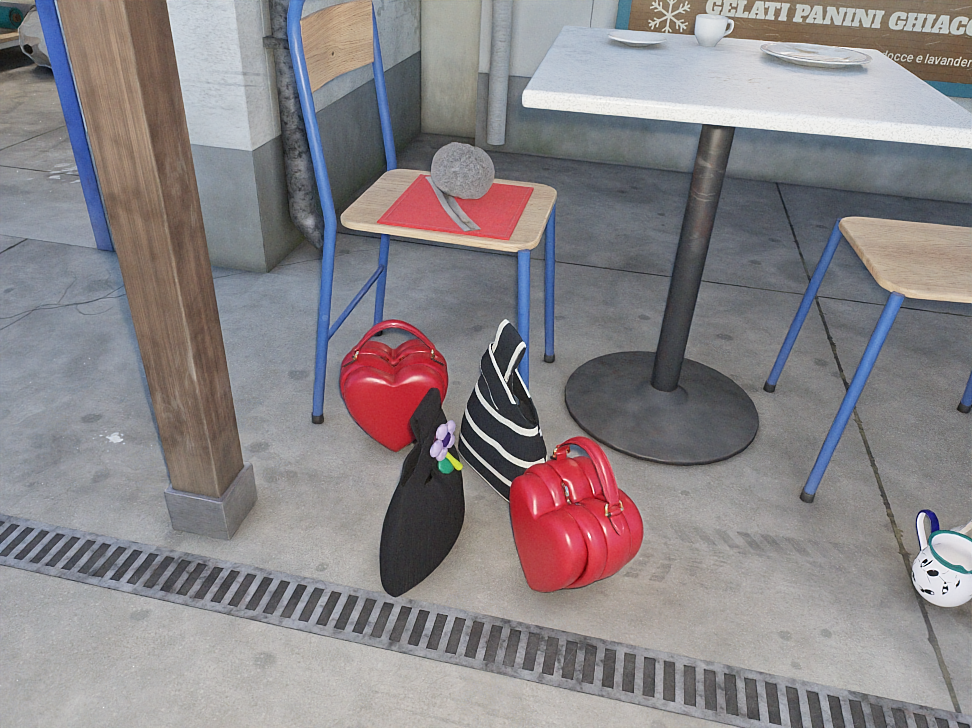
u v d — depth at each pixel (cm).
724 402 171.2
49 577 123.5
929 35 275.0
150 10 91.3
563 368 184.8
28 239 233.0
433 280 222.3
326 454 153.1
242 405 165.8
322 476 147.4
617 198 289.4
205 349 116.1
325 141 247.0
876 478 154.9
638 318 208.4
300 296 209.9
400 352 152.2
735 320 210.1
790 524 142.3
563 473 120.4
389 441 150.7
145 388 169.5
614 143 321.1
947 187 302.4
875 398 180.1
